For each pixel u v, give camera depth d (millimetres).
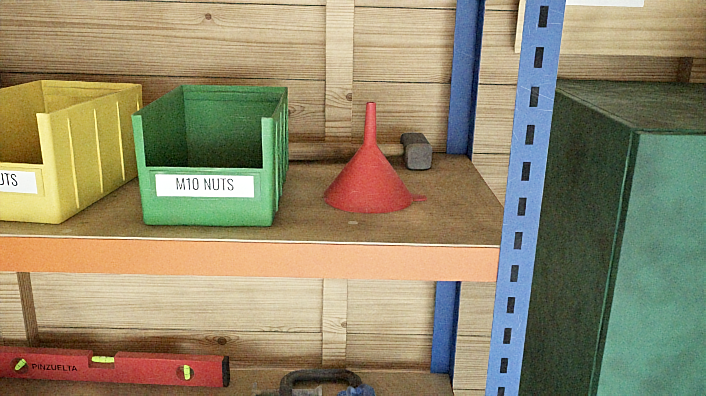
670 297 705
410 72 1087
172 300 1220
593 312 754
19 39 1068
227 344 1250
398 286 1212
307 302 1222
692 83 1032
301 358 1260
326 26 1020
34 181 694
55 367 1149
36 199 704
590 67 1086
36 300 1218
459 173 960
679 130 664
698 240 684
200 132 914
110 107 803
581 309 792
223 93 892
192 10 1055
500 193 1155
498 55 1079
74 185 733
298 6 1053
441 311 1172
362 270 693
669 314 712
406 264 691
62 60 1079
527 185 661
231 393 1133
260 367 1266
